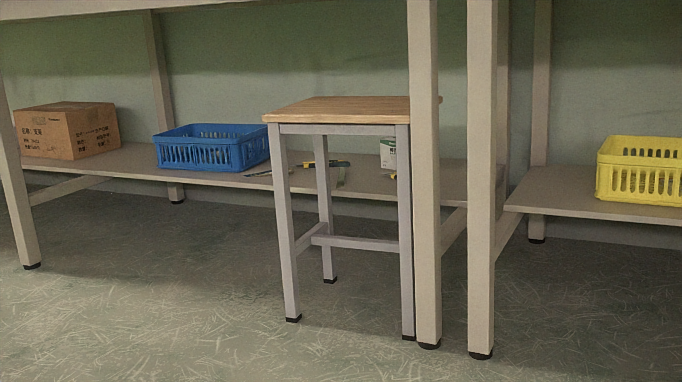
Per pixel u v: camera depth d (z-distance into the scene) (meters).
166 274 1.599
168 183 2.189
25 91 2.494
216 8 1.906
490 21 0.949
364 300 1.386
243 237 1.830
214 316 1.357
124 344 1.264
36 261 1.698
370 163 1.720
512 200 1.325
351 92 1.832
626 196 1.258
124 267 1.663
